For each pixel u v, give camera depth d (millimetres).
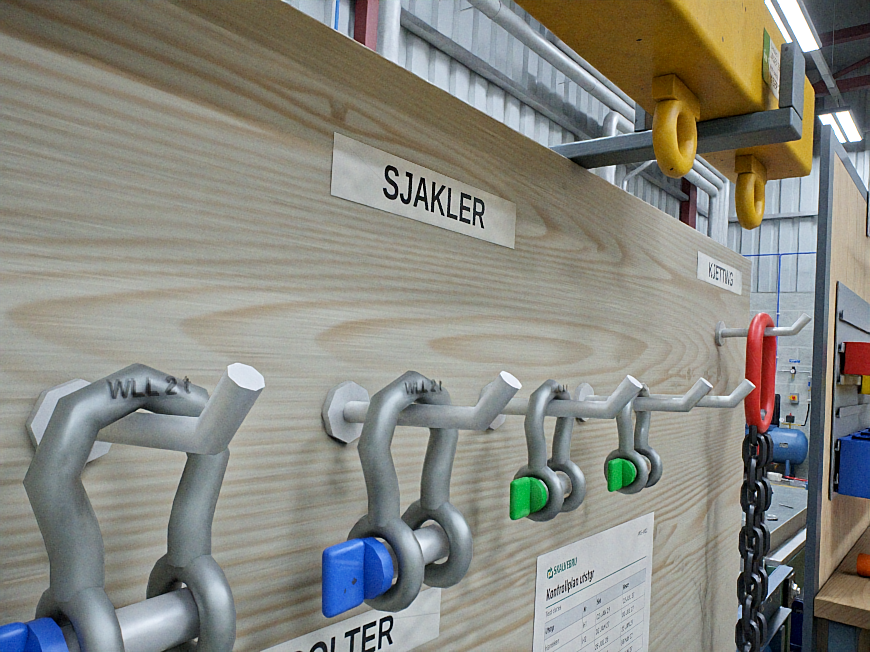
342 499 314
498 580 419
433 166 361
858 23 8215
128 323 233
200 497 205
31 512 210
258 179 274
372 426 268
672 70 357
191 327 252
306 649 298
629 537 577
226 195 262
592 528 522
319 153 298
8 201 204
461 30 5133
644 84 376
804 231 9458
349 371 316
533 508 362
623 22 310
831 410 1567
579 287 495
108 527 229
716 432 766
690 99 380
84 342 222
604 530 539
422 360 357
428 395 289
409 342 349
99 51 223
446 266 371
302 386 294
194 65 250
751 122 408
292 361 289
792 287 9545
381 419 269
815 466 1446
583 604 511
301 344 293
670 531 657
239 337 268
